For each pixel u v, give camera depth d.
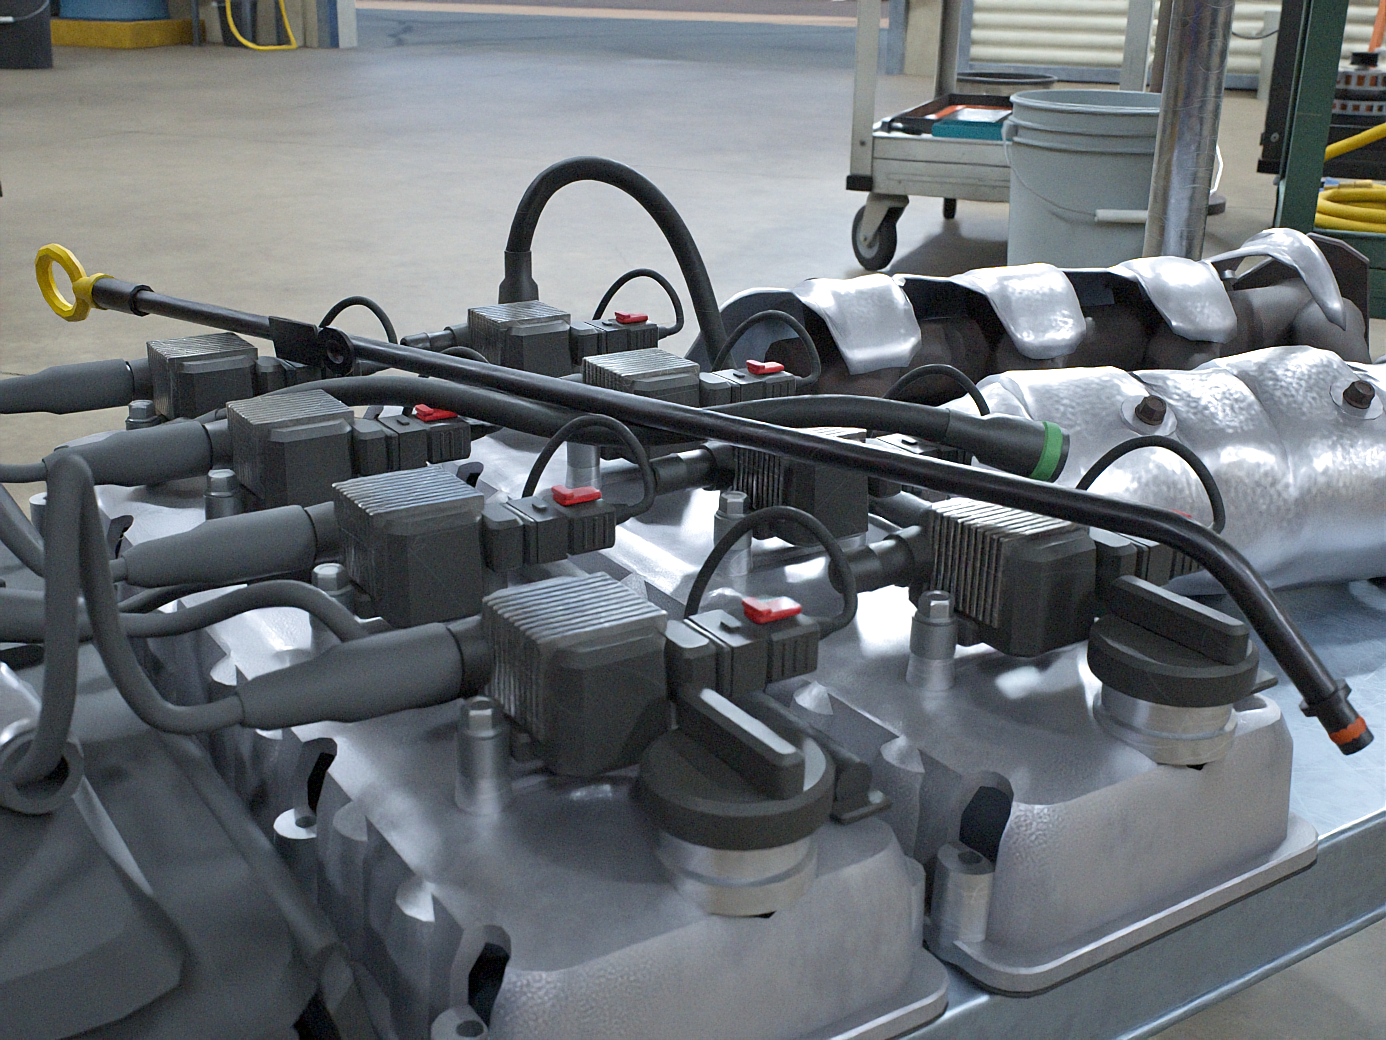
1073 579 0.490
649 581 0.595
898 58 7.491
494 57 8.115
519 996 0.369
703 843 0.382
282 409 0.599
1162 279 0.950
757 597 0.571
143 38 8.265
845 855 0.417
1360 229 1.970
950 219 3.571
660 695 0.419
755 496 0.590
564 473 0.699
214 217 3.404
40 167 4.064
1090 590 0.496
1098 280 1.000
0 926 0.339
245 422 0.589
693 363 0.678
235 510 0.598
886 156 2.830
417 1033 0.406
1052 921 0.453
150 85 6.275
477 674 0.434
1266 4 6.936
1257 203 3.890
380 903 0.423
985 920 0.455
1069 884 0.452
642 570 0.603
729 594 0.573
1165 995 0.501
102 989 0.328
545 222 3.427
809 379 0.706
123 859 0.376
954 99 3.451
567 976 0.371
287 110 5.490
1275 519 0.683
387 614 0.501
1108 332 0.962
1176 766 0.472
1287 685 0.642
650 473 0.548
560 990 0.370
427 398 0.616
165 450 0.595
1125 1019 0.493
